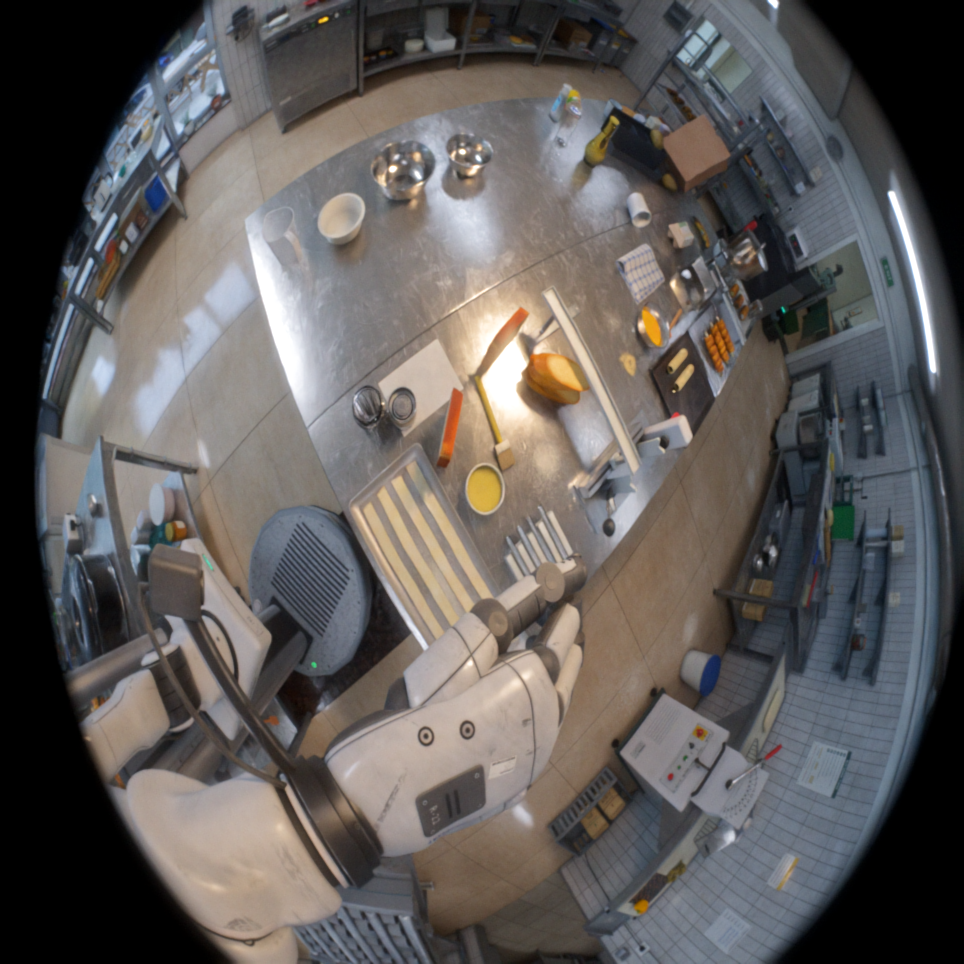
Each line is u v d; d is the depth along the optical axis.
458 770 0.114
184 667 0.240
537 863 1.470
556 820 1.525
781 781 0.846
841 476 1.630
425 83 1.694
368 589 1.228
